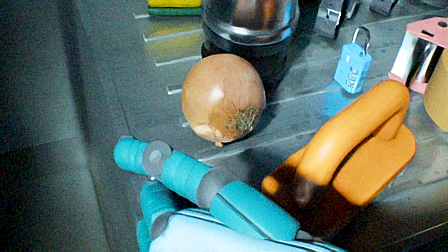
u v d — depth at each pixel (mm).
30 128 702
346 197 342
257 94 387
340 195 343
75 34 619
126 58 501
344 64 480
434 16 492
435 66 487
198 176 179
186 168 182
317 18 536
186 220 166
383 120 331
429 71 492
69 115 715
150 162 189
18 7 579
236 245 153
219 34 431
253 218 158
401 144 384
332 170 311
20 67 632
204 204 174
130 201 421
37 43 619
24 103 670
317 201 328
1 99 651
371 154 373
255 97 385
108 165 549
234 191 168
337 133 306
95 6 563
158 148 190
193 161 183
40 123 704
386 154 375
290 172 353
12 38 601
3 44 602
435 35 463
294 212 329
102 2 570
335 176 355
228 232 158
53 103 690
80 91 685
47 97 679
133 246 461
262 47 431
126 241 514
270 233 155
